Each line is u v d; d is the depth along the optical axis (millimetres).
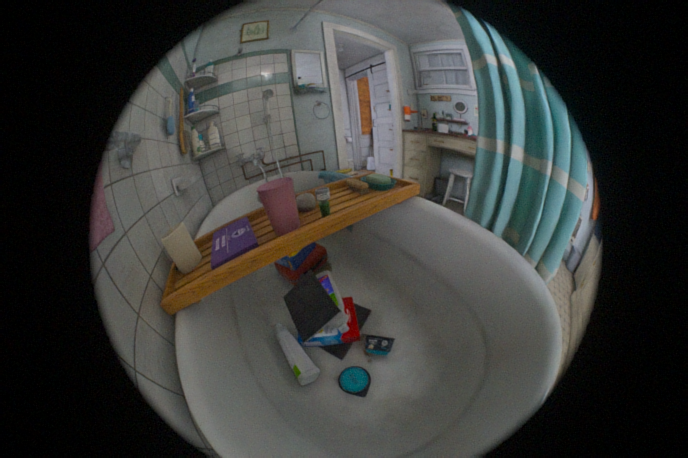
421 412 208
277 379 304
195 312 204
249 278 722
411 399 278
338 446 119
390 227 563
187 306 191
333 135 1216
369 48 1172
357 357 448
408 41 816
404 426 181
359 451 105
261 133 873
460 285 356
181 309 172
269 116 791
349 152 3107
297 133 1029
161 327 114
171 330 139
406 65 1133
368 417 254
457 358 301
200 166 702
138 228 123
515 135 155
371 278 720
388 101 1834
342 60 1596
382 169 2684
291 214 302
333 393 343
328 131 1172
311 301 526
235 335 303
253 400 154
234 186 932
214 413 57
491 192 291
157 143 176
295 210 312
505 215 273
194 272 241
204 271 243
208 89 434
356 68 1823
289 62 647
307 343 457
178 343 116
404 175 1945
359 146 3064
